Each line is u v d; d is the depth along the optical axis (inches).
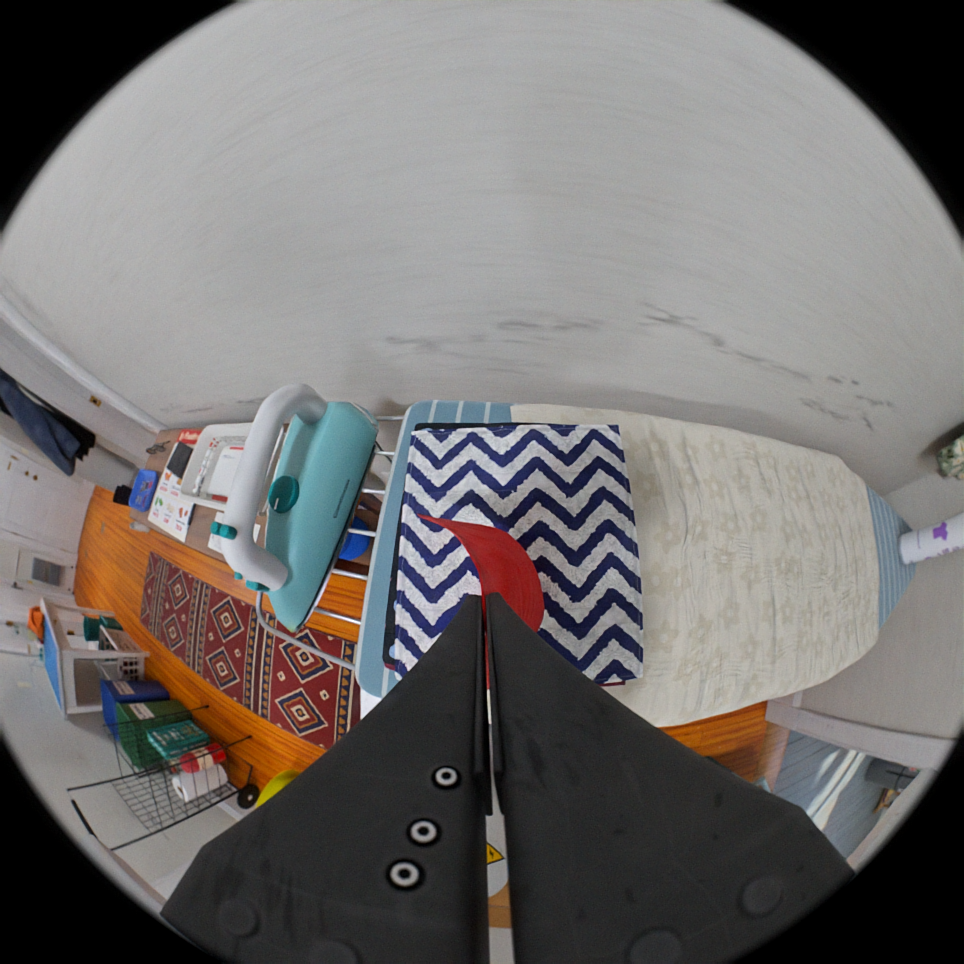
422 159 5.38
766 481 11.08
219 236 6.57
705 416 15.15
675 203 5.30
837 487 10.19
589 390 15.43
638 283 8.66
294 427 11.64
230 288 9.36
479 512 11.60
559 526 11.03
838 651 6.89
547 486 11.64
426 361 14.92
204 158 3.16
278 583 9.38
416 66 2.42
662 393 14.30
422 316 11.95
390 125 4.18
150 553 51.51
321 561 11.41
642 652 9.01
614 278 8.76
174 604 45.79
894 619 10.74
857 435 10.75
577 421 13.03
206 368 15.24
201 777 20.88
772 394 11.46
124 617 44.70
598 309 10.32
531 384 15.78
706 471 11.66
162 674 38.94
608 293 9.47
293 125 3.44
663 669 8.95
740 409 13.55
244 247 7.48
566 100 3.23
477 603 3.38
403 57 2.09
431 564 11.03
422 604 10.51
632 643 9.14
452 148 5.04
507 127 4.30
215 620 44.21
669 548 10.68
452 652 2.29
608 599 9.85
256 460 8.33
